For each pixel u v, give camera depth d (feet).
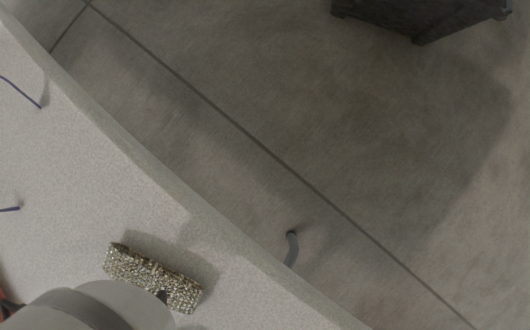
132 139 0.939
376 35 3.218
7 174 0.863
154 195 0.857
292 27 3.229
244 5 3.227
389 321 3.322
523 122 3.218
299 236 3.300
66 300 0.400
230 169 3.287
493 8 1.764
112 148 0.854
